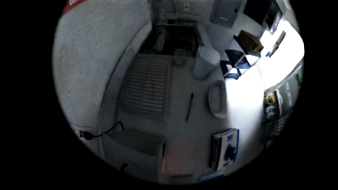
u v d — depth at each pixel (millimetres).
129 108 228
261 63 1805
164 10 768
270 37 653
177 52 416
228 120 224
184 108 282
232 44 1189
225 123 217
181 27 774
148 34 643
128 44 389
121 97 251
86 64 112
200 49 552
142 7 450
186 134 201
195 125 229
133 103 247
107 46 219
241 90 1162
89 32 108
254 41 579
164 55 477
